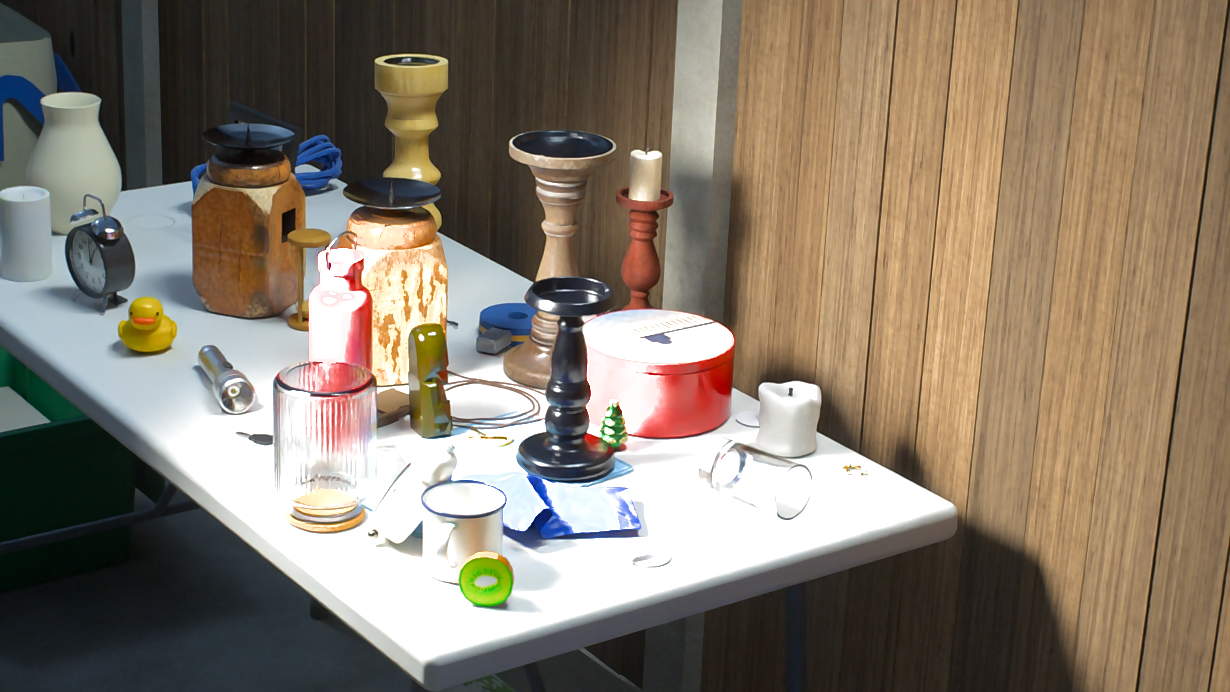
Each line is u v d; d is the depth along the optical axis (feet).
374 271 9.415
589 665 11.602
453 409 9.420
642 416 9.184
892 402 9.441
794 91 9.613
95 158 11.109
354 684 12.235
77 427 12.825
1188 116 7.939
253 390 9.267
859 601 9.833
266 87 13.423
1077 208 8.437
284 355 9.893
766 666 10.448
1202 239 7.989
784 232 9.822
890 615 9.676
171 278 10.727
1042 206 8.576
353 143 12.707
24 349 9.965
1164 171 8.070
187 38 14.160
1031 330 8.731
